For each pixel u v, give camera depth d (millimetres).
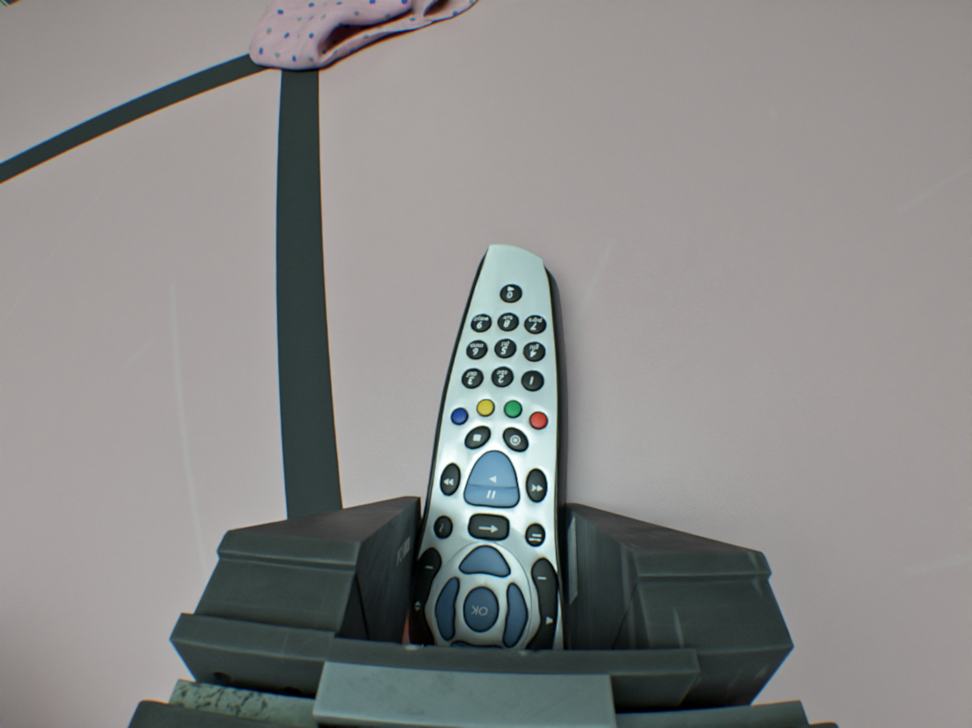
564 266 221
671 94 240
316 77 278
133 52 326
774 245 210
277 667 74
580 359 208
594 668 73
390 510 139
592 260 220
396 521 131
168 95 299
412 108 259
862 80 230
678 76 243
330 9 261
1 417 246
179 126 287
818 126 224
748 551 93
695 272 212
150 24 335
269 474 213
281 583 86
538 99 250
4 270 281
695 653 74
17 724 195
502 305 194
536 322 188
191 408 228
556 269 221
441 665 72
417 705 67
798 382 193
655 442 195
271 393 224
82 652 202
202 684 71
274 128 271
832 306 199
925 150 213
